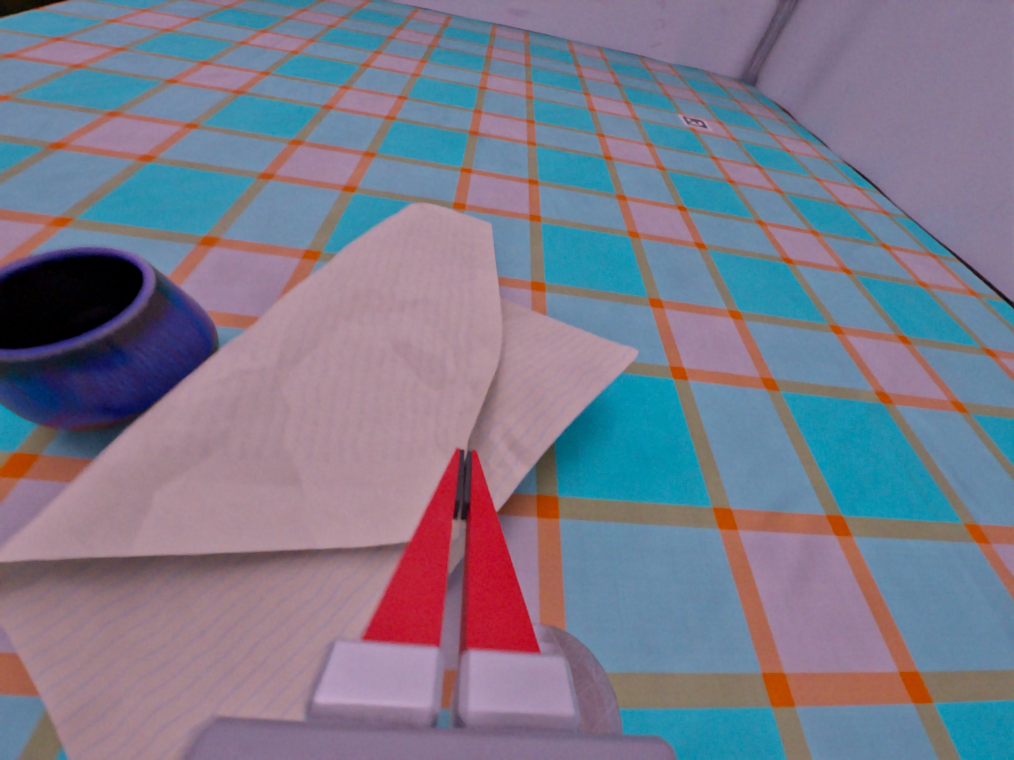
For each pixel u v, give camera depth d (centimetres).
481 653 6.6
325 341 18.5
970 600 20.0
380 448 17.1
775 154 60.7
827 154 65.9
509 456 16.9
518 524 18.7
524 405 18.1
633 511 20.1
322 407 17.2
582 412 23.5
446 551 9.0
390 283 21.5
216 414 15.5
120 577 14.7
